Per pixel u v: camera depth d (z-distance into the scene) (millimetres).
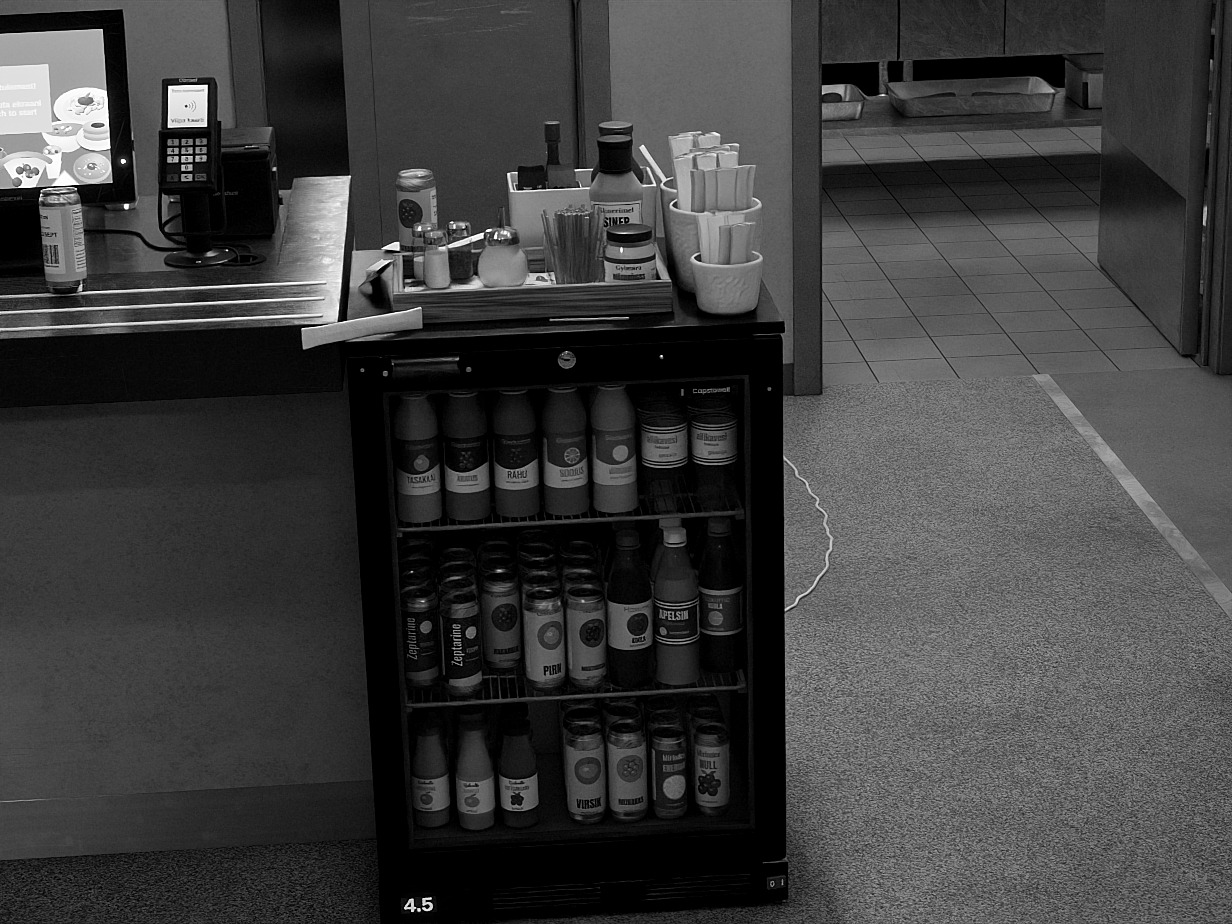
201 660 3990
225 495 3911
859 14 9741
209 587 3954
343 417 3887
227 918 3866
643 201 3834
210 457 3890
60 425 3857
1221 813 4106
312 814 4083
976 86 8653
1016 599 4995
